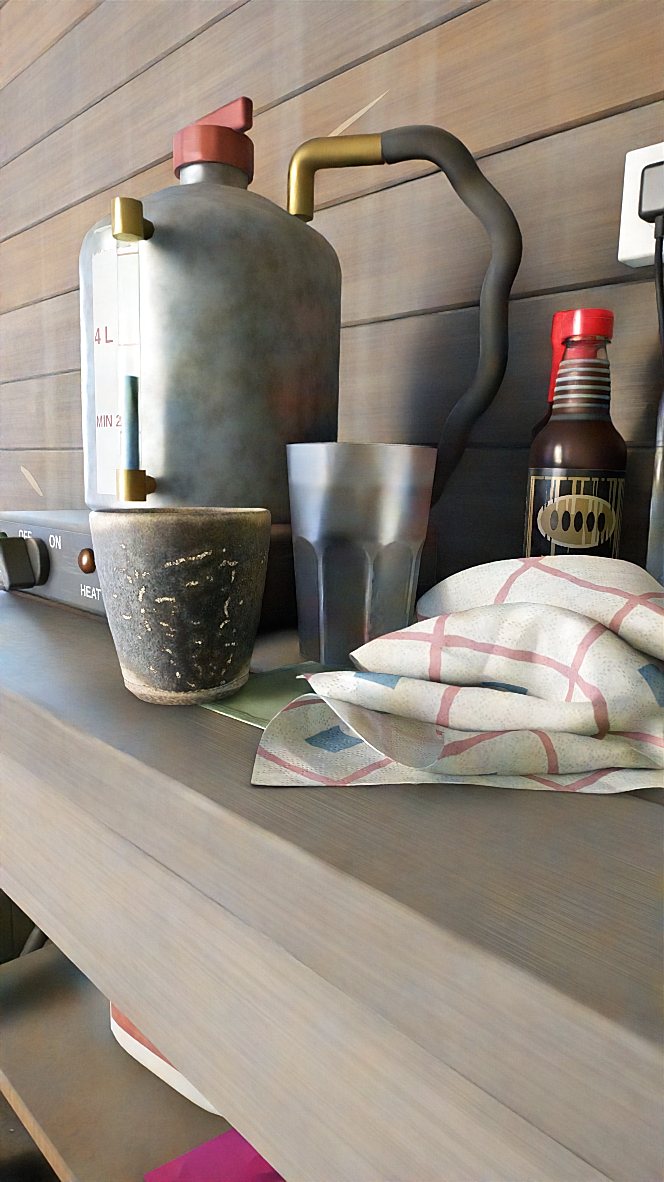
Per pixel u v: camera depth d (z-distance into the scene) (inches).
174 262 20.62
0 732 15.16
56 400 56.69
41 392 58.38
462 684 13.31
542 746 10.83
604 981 6.69
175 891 11.29
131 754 11.71
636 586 13.34
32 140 55.63
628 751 11.18
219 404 21.28
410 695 12.26
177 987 11.53
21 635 19.62
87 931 13.66
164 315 20.88
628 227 24.22
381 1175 8.60
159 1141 25.65
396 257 32.63
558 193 27.13
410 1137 8.21
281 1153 9.98
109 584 13.60
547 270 27.72
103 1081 28.11
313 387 22.79
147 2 43.81
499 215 22.73
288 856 8.92
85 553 20.73
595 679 11.39
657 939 7.33
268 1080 10.03
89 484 23.49
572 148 26.60
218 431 21.40
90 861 13.29
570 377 20.41
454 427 25.62
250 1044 10.25
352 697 12.65
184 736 12.56
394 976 7.82
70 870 13.94
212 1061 11.00
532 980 6.71
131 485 20.58
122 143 47.10
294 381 22.17
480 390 25.07
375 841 9.15
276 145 37.24
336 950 8.43
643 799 10.59
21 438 61.80
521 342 28.71
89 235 22.08
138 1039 28.49
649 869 8.65
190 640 13.47
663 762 11.30
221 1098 10.92
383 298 33.36
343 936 8.33
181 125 42.61
